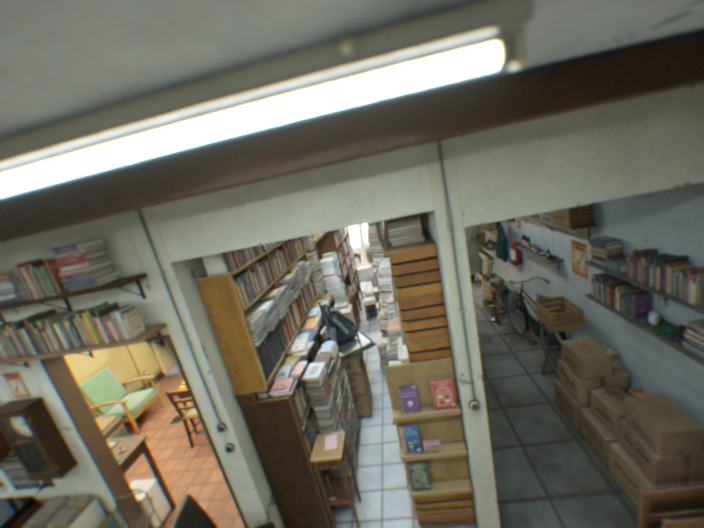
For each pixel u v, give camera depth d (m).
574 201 1.703
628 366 3.069
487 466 2.221
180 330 2.121
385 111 1.046
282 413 2.431
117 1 0.327
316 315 3.756
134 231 1.955
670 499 2.237
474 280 7.761
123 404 4.472
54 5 0.311
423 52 0.531
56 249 1.802
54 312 2.114
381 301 4.995
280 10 0.409
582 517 2.428
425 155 1.702
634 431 2.415
